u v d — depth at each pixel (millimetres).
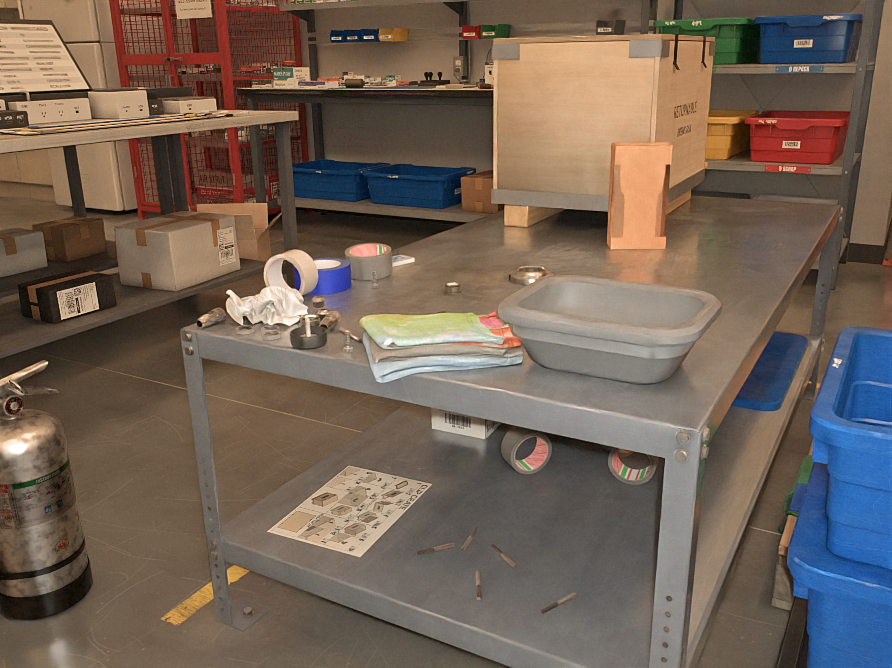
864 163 4203
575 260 1880
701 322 1122
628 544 1531
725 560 1478
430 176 4845
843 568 1053
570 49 2050
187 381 1481
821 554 1083
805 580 1064
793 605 1450
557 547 1525
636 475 1755
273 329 1413
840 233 3768
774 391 2152
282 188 3512
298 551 1527
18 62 3041
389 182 5029
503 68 2147
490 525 1601
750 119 3822
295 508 1673
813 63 3666
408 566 1476
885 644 1067
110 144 5828
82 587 1708
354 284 1712
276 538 1569
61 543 1647
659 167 1912
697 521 1093
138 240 3257
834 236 2533
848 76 4127
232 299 1501
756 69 3747
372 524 1610
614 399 1120
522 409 1147
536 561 1484
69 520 1661
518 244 2049
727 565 1464
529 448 1911
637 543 1534
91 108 3194
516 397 1146
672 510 1074
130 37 5842
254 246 4306
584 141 2102
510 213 2257
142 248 3262
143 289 3302
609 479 1766
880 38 4013
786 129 3759
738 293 1602
